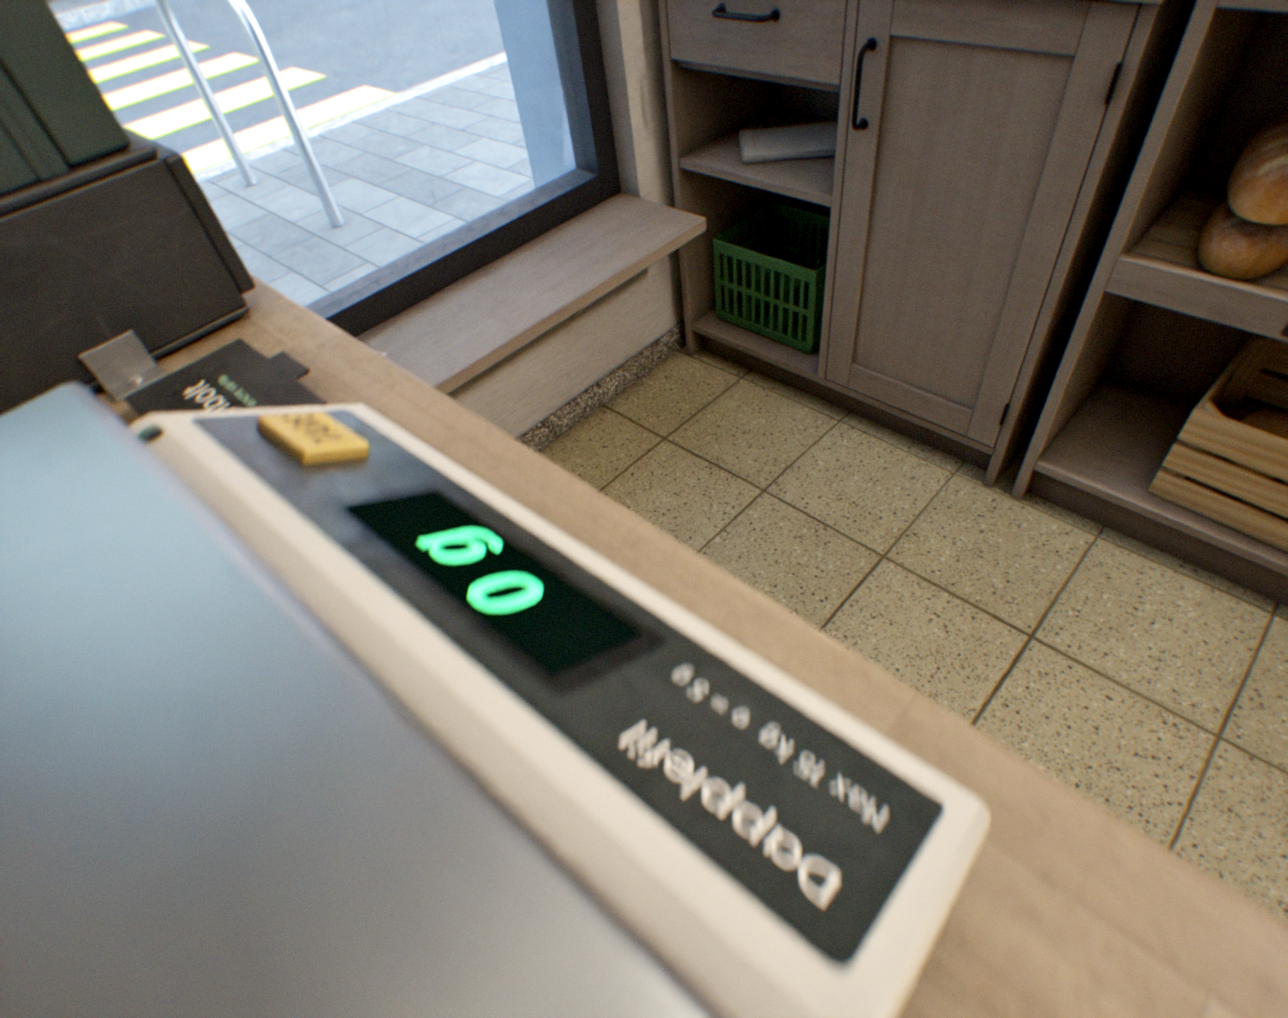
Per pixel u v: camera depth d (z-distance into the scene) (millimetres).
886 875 145
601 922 109
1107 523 1405
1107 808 1061
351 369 400
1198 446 1203
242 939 112
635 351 1856
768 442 1683
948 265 1287
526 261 1465
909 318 1411
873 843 152
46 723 143
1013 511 1465
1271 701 1143
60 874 122
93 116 356
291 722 137
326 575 191
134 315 404
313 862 119
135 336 407
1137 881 191
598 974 104
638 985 102
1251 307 1001
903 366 1491
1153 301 1084
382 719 136
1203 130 1134
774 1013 116
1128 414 1465
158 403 368
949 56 1082
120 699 145
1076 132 1020
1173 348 1426
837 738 182
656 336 1892
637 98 1484
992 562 1384
